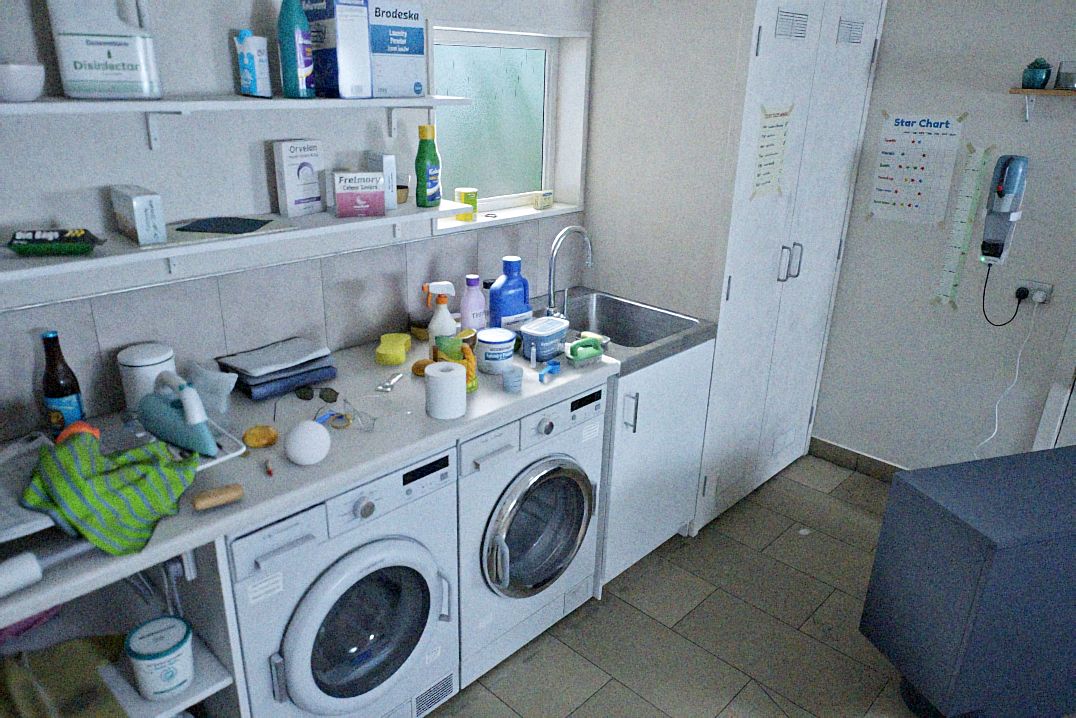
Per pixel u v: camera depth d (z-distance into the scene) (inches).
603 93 108.63
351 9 70.85
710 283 103.89
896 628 82.52
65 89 59.29
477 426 74.29
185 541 54.81
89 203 67.20
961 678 74.98
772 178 104.80
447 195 104.07
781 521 122.11
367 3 71.80
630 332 114.01
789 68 100.07
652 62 101.80
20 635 66.60
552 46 109.45
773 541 116.94
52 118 63.49
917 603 79.23
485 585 84.45
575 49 108.19
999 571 70.64
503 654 90.82
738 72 93.62
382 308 93.28
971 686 75.99
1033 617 74.93
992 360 118.12
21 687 60.06
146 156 69.55
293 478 62.55
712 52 95.43
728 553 113.63
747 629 98.22
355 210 78.37
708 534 118.16
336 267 86.95
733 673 90.99
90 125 65.64
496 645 89.26
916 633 79.72
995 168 108.06
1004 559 70.21
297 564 64.55
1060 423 113.68
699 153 100.19
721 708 85.94
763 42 93.68
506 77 106.04
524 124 110.94
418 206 85.12
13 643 65.68
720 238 101.04
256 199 78.25
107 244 64.52
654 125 103.98
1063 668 79.89
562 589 96.37
